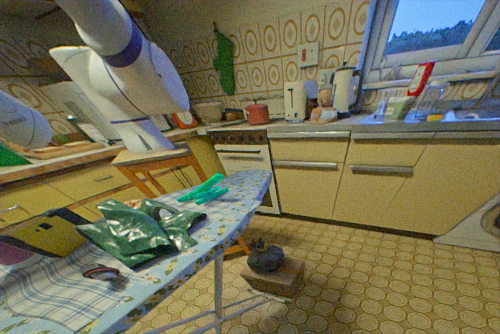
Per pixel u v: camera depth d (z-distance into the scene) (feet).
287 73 3.548
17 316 0.640
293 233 5.320
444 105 3.170
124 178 3.264
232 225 0.980
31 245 0.770
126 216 0.814
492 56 2.764
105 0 1.193
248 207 1.122
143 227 0.815
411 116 3.008
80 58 1.501
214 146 4.142
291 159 3.796
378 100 3.430
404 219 4.147
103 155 2.861
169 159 2.184
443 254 4.238
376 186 3.659
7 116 0.863
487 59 2.802
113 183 3.161
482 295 3.390
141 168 2.163
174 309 3.685
